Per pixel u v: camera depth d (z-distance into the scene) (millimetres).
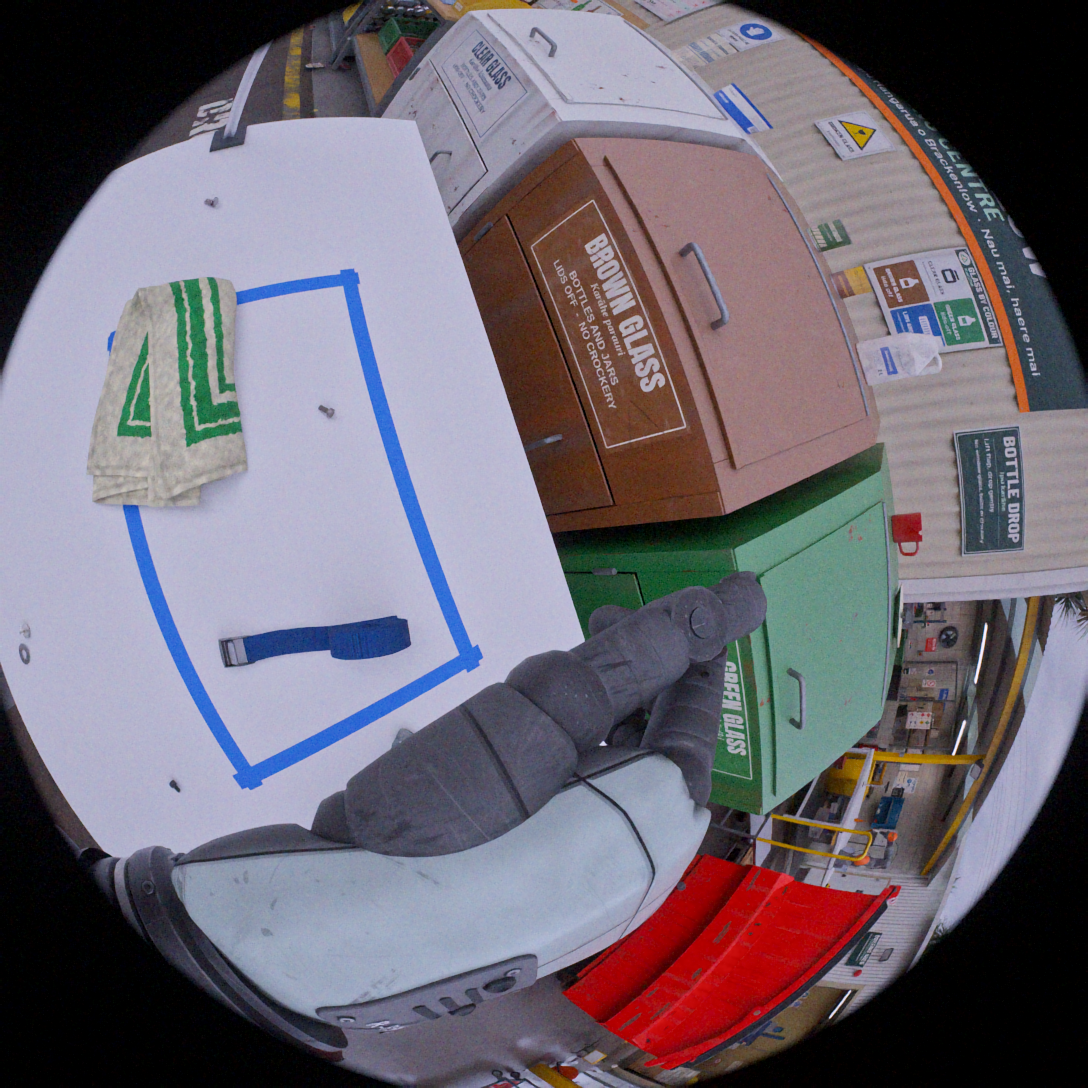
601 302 649
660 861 53
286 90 745
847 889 3762
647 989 1117
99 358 215
